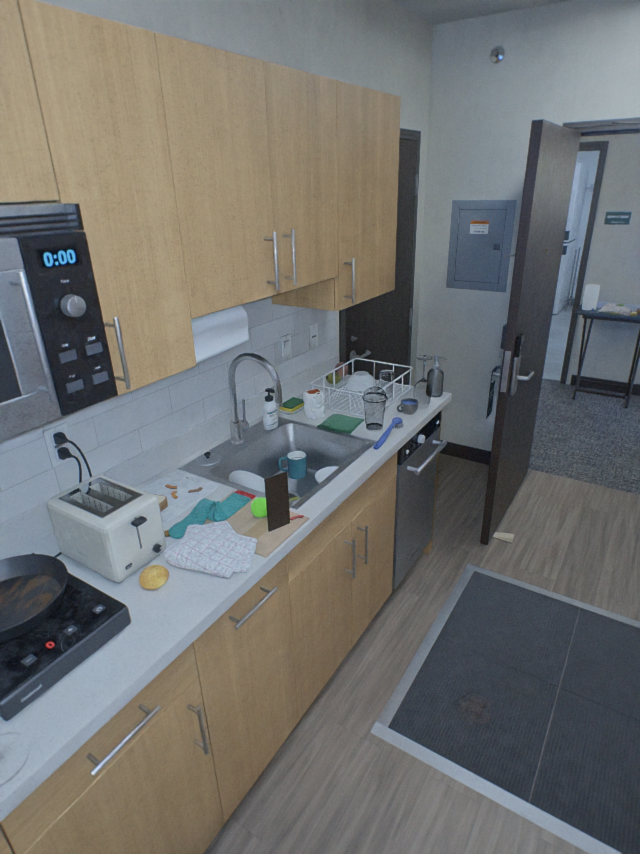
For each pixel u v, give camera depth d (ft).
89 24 3.360
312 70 6.969
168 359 4.482
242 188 4.807
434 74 9.839
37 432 4.749
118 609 3.818
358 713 6.543
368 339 9.847
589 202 25.069
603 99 8.651
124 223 3.863
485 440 12.000
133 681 3.511
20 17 3.041
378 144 6.675
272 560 4.679
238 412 7.025
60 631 3.640
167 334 4.417
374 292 7.408
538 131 6.744
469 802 5.580
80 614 3.781
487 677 6.951
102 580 4.420
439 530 9.922
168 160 4.073
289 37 6.475
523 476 11.283
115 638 3.848
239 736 5.035
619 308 14.564
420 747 6.111
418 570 8.917
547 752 6.026
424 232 11.014
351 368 9.515
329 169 5.891
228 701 4.744
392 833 5.331
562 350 20.043
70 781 3.363
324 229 6.049
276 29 6.261
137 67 3.698
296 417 7.410
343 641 6.755
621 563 8.964
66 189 3.452
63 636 3.599
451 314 11.348
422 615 7.993
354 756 6.054
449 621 7.846
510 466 9.723
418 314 11.742
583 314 14.595
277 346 7.527
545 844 5.213
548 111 9.109
